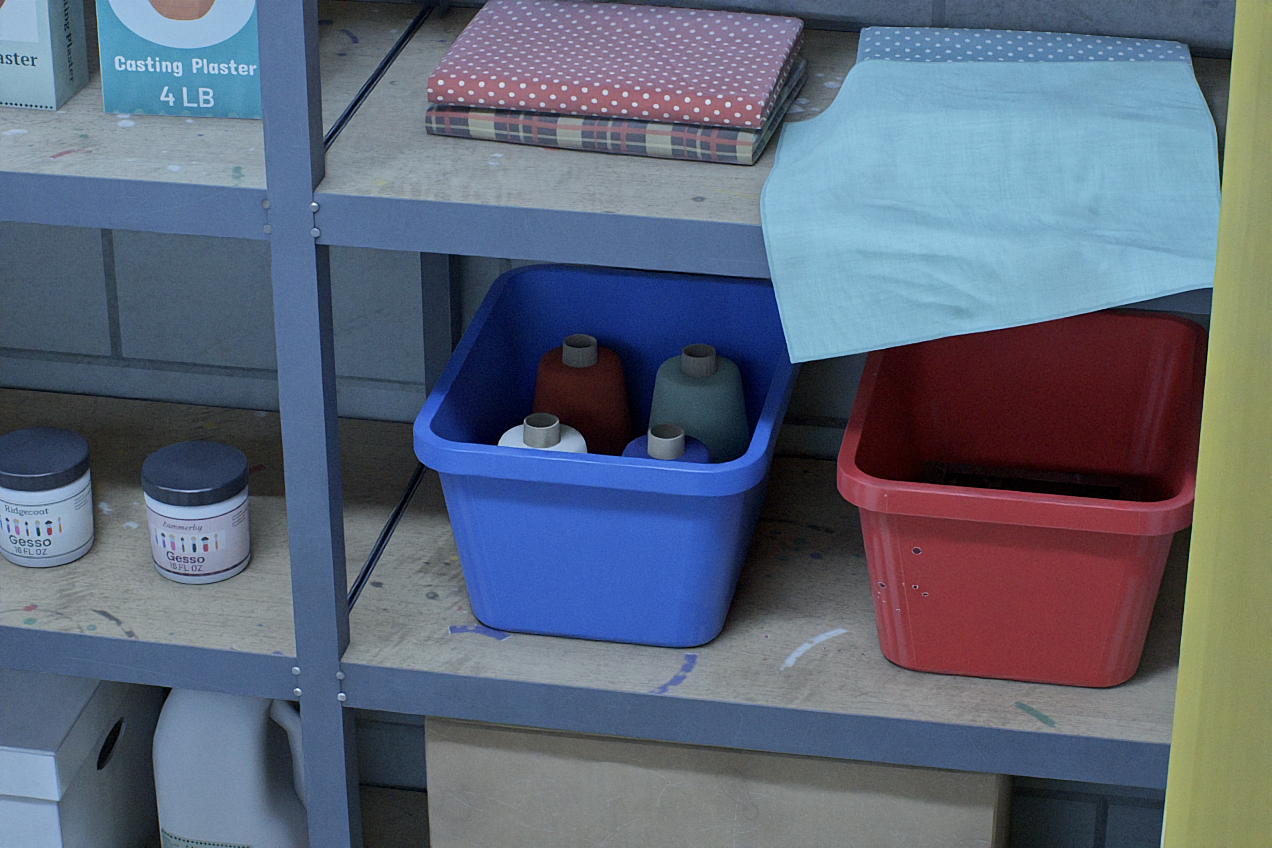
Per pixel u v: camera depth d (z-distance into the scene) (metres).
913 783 2.636
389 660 2.663
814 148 2.476
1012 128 2.438
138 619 2.724
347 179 2.481
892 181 2.429
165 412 3.080
